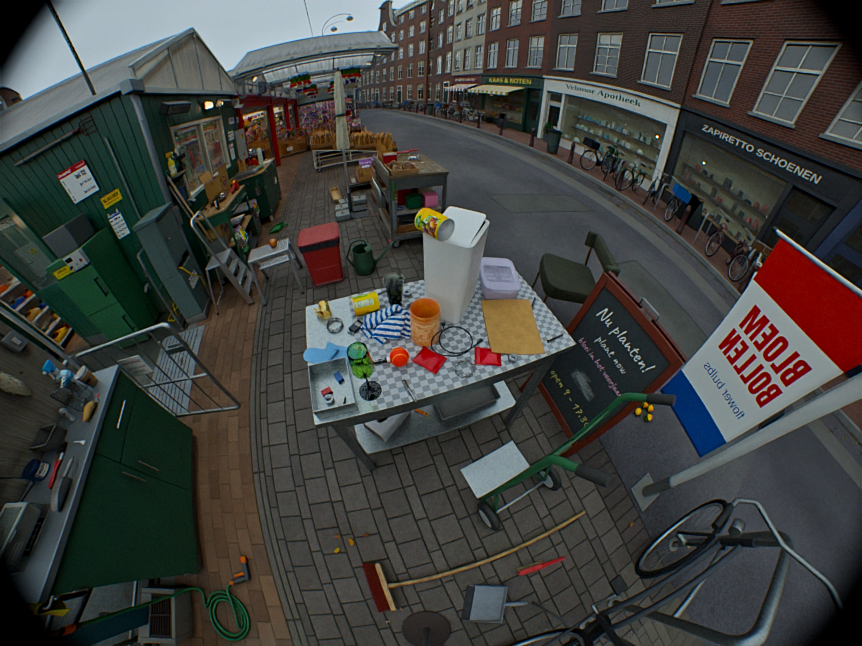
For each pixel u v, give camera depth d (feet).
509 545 3.568
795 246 1.047
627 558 2.875
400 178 7.705
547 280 6.225
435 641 2.121
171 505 2.405
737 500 1.080
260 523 3.408
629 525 3.424
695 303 8.640
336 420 2.516
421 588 2.966
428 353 3.084
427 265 2.971
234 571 2.460
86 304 3.636
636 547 2.998
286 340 6.644
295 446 4.743
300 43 9.711
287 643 1.707
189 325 6.749
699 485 3.544
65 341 5.008
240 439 4.599
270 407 5.276
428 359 3.029
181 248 5.623
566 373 4.686
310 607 2.370
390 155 8.118
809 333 1.005
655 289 9.000
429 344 3.169
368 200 12.940
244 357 6.141
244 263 7.981
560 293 6.110
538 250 10.092
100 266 3.596
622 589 1.806
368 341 3.223
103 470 1.365
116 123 2.339
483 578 3.108
